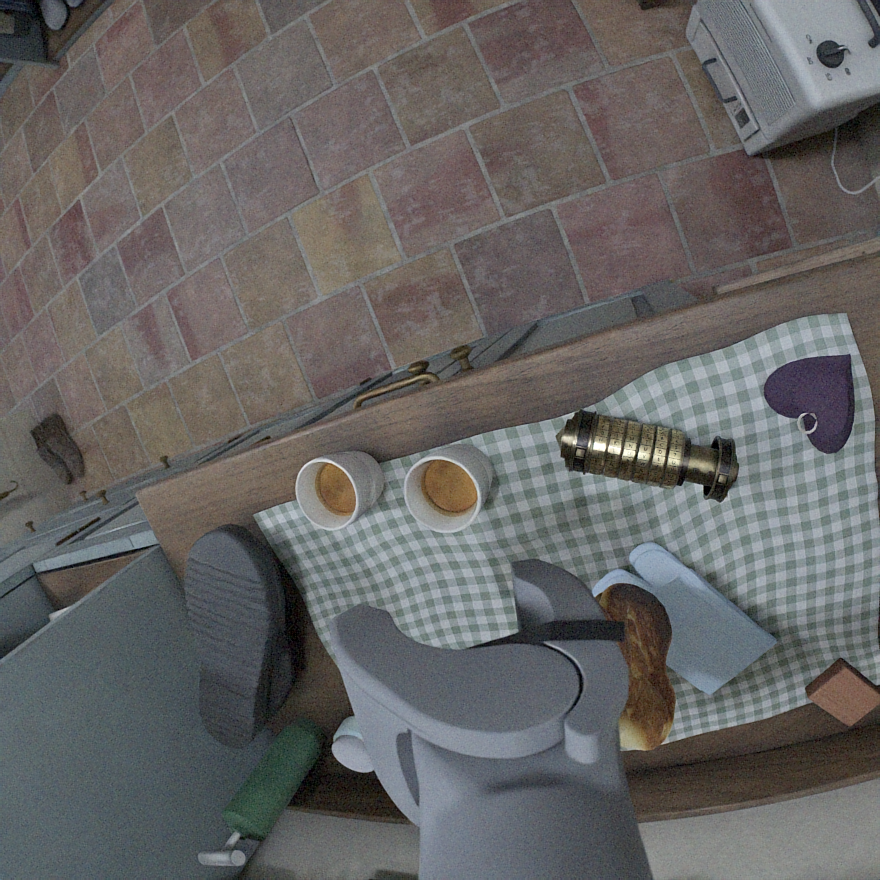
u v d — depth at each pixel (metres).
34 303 1.829
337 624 0.220
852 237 0.963
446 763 0.143
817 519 0.402
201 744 0.632
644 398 0.421
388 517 0.536
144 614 0.623
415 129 1.203
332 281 1.412
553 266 1.228
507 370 0.451
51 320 1.823
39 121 1.531
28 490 1.961
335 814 0.665
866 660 0.423
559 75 1.056
